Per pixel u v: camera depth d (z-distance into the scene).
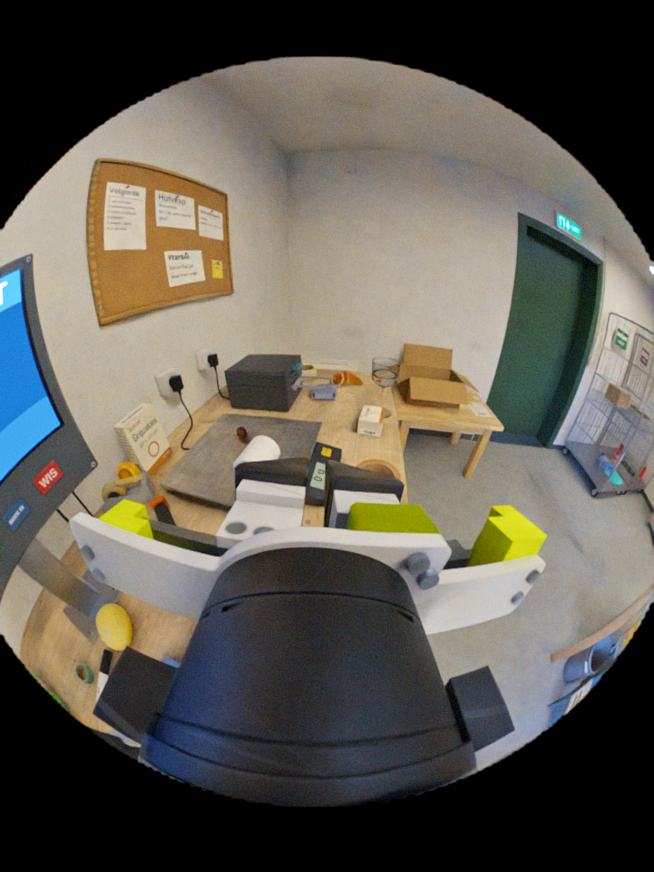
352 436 0.691
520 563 0.052
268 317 1.399
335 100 0.394
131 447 0.475
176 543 0.070
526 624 0.709
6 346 0.094
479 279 1.335
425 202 1.106
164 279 0.548
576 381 1.458
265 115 0.509
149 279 0.493
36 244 0.135
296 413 0.806
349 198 1.208
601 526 1.004
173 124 0.220
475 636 0.759
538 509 1.337
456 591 0.050
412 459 1.931
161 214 0.430
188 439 0.690
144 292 0.491
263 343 1.389
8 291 0.070
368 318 1.731
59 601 0.215
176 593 0.051
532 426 2.067
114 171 0.197
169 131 0.236
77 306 0.315
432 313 1.591
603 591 0.582
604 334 1.088
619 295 0.766
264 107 0.428
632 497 1.054
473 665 0.633
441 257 1.327
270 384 0.761
